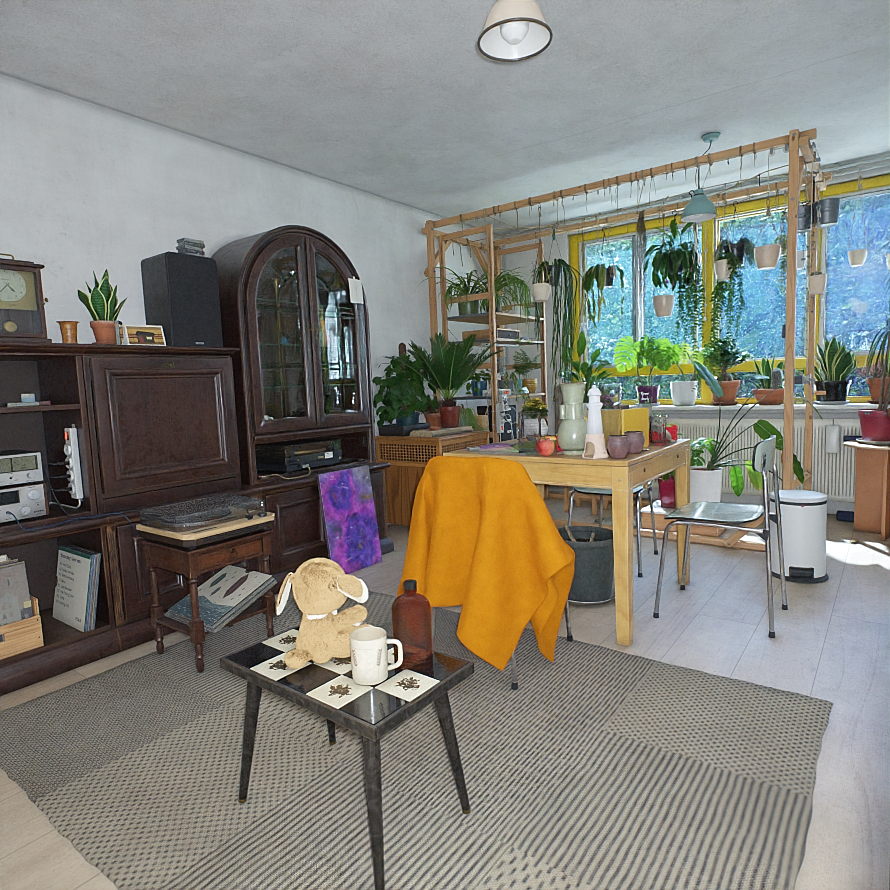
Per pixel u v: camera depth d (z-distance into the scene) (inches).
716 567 131.62
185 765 68.68
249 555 97.45
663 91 117.51
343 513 137.46
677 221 193.98
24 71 101.28
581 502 205.69
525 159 150.88
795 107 127.05
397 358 168.89
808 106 126.82
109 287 106.43
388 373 173.34
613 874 51.32
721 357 166.76
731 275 155.90
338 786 64.03
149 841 57.22
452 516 85.87
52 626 100.46
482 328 221.76
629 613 94.68
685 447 117.39
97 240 114.68
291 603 119.21
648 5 89.96
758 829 55.71
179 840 57.20
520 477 81.08
